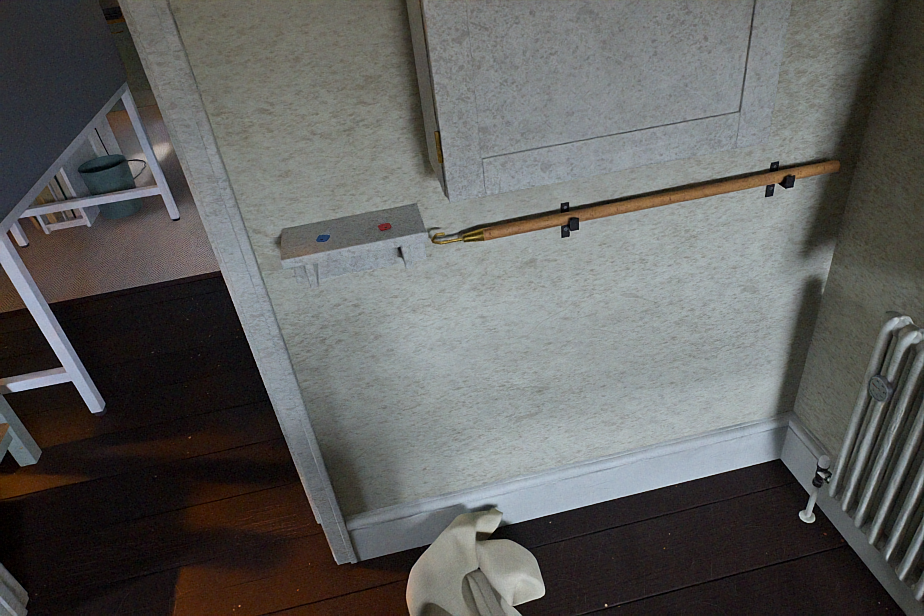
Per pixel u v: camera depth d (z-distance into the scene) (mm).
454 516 1767
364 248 1144
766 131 1095
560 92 991
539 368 1555
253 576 1788
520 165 1038
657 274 1469
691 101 1043
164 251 3412
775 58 1025
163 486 2090
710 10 968
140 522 1981
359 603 1690
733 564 1667
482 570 1625
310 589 1738
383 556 1796
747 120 1076
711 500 1829
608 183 1314
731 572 1650
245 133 1116
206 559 1849
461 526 1636
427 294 1374
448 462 1672
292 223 1224
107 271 3300
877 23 1239
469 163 1019
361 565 1780
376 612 1665
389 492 1690
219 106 1084
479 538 1722
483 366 1516
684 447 1793
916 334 1243
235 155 1133
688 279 1496
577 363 1571
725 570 1656
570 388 1613
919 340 1235
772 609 1564
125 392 2501
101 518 2010
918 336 1239
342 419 1519
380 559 1789
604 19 944
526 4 911
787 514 1768
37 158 2248
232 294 1427
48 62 2465
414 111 1154
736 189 1328
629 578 1667
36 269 3401
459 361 1493
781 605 1569
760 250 1491
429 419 1575
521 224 1277
